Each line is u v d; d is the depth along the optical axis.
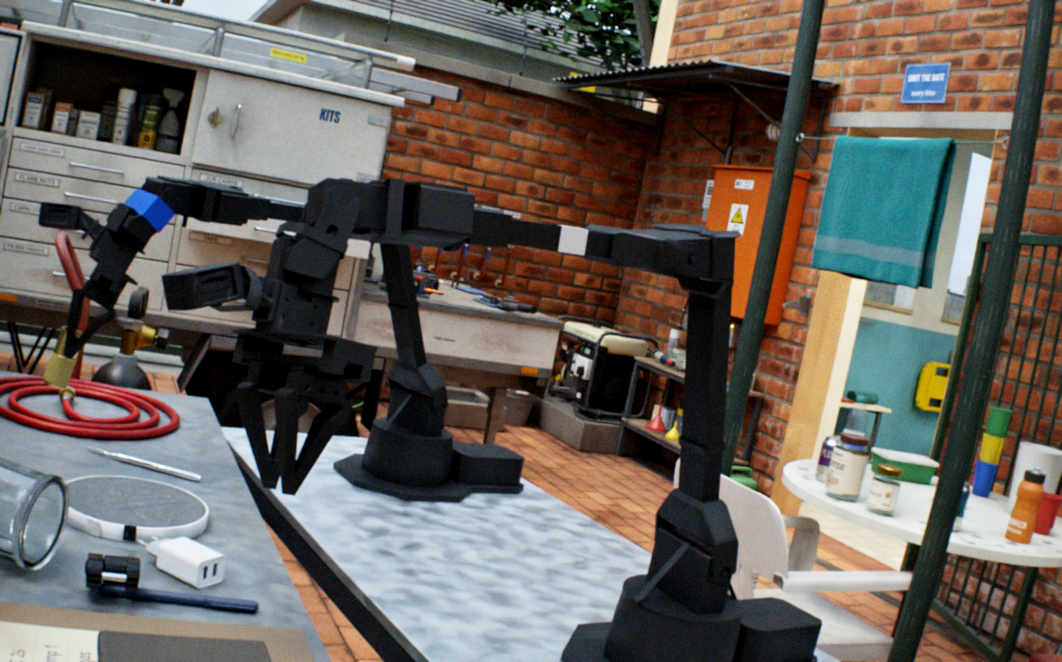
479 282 6.444
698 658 0.908
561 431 6.194
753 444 5.357
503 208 6.434
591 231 0.825
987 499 2.759
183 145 3.318
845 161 2.410
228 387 3.608
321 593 3.031
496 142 6.341
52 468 1.064
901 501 2.515
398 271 1.397
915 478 2.817
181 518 0.971
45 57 3.595
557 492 4.900
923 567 1.983
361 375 0.673
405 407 1.491
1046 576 3.540
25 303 3.174
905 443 8.289
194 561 0.844
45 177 3.136
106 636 0.454
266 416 3.662
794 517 2.628
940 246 8.099
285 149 3.449
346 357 0.665
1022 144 1.899
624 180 6.756
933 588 1.980
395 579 1.087
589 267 6.757
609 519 4.583
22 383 1.363
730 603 0.971
